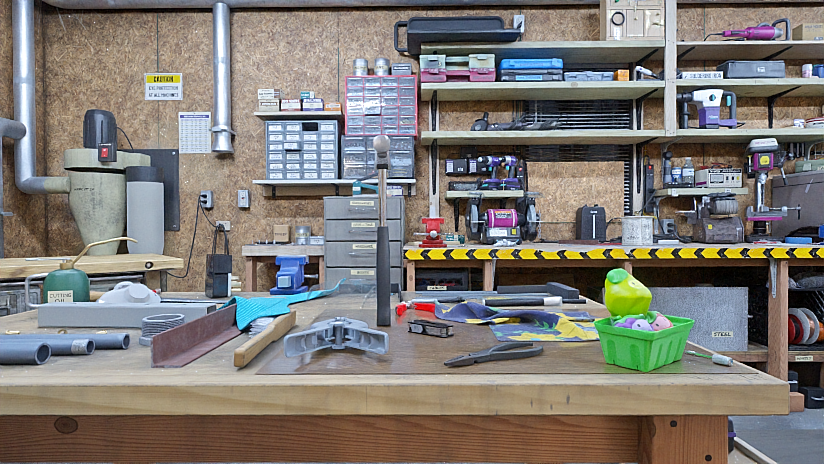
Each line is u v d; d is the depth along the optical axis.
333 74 3.265
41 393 0.530
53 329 0.816
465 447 0.604
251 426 0.607
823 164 2.946
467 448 0.604
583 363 0.595
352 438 0.606
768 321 2.570
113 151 2.853
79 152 2.863
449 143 3.175
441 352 0.650
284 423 0.606
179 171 3.285
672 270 3.259
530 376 0.549
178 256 3.293
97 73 3.282
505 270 3.271
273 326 0.708
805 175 2.951
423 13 3.253
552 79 2.953
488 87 2.952
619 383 0.525
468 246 2.645
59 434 0.610
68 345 0.643
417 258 2.469
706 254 2.453
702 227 2.879
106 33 3.277
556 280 3.244
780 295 2.485
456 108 3.259
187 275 3.294
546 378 0.541
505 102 3.255
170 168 3.273
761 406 0.522
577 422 0.603
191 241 3.290
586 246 2.523
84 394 0.530
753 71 2.967
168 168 3.273
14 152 2.897
